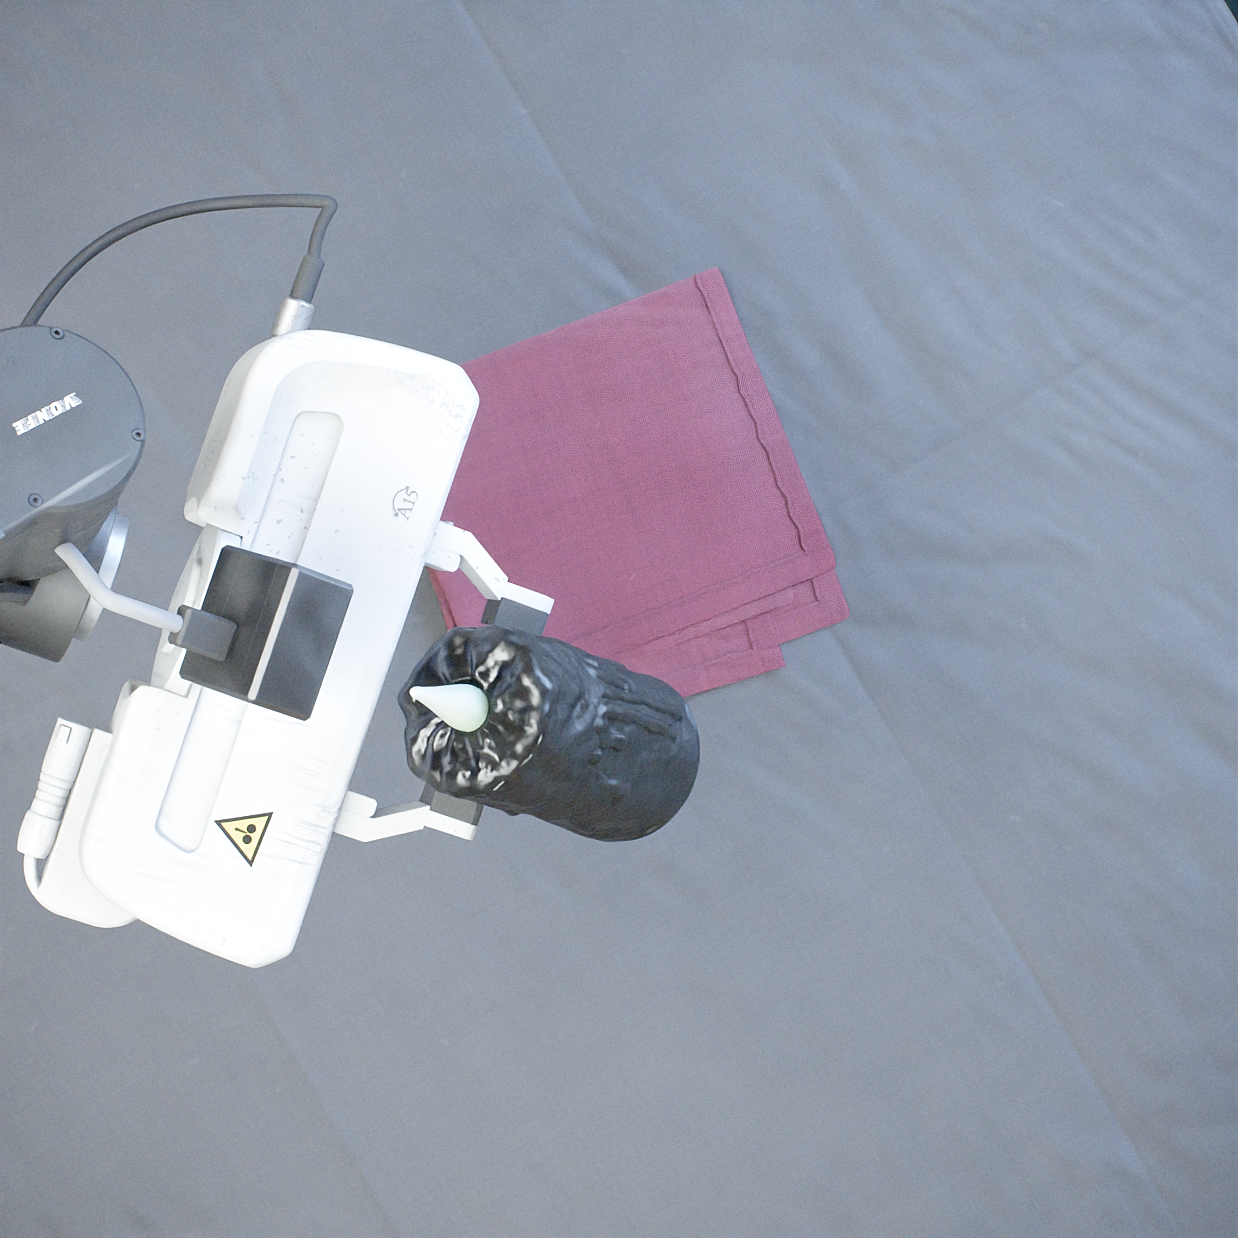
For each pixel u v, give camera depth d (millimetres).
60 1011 1203
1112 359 1218
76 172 1223
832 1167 1199
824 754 1209
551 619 1207
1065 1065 1201
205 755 897
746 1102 1200
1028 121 1224
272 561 833
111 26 1227
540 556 1209
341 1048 1202
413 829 923
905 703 1210
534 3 1227
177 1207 1198
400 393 906
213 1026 1202
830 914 1205
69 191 1223
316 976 1204
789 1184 1198
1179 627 1211
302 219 1222
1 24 1227
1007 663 1211
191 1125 1200
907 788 1208
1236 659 1210
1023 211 1221
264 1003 1203
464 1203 1198
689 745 952
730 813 1207
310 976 1204
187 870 894
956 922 1204
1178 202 1222
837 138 1223
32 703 1210
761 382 1215
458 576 1205
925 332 1218
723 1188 1198
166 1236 1198
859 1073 1201
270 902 901
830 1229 1197
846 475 1215
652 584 1208
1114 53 1225
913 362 1218
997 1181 1198
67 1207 1198
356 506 905
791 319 1219
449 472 913
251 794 899
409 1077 1201
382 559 907
